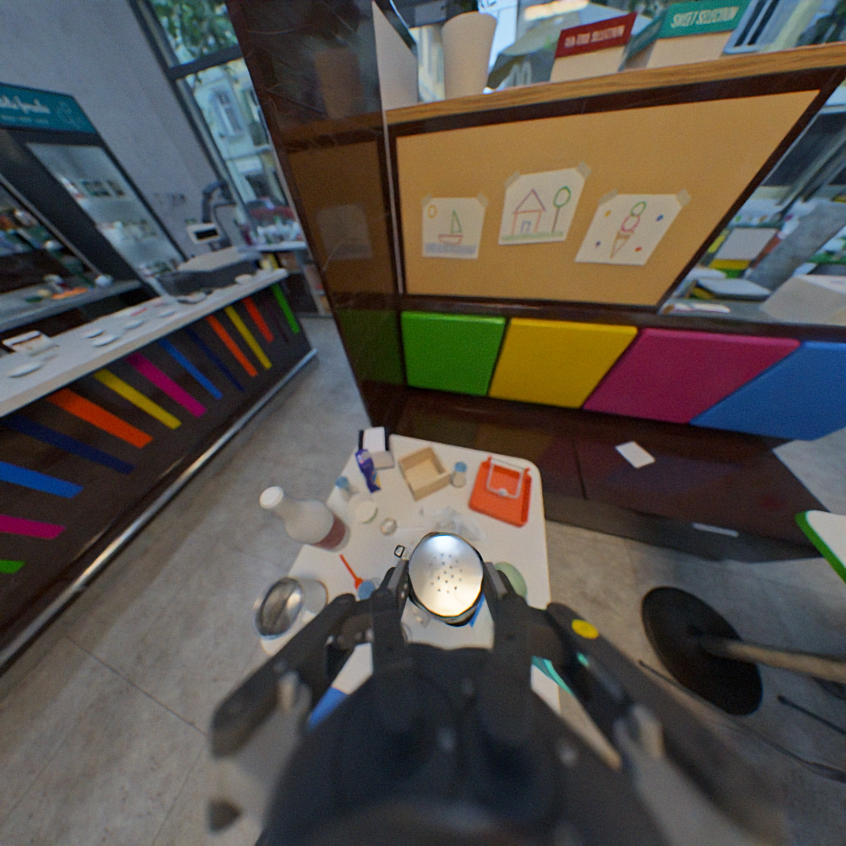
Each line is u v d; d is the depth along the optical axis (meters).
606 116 0.463
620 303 0.721
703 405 0.839
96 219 1.926
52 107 1.409
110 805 0.683
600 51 0.461
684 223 0.549
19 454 0.801
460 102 0.501
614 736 0.060
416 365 1.083
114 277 2.026
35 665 0.913
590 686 0.068
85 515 0.987
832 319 0.674
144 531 1.213
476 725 0.050
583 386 0.923
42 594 0.902
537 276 0.726
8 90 1.267
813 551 0.744
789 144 0.428
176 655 0.923
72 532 0.957
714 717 0.732
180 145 2.309
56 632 0.957
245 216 2.869
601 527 1.052
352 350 0.620
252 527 1.279
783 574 0.976
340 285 0.513
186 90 2.130
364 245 0.577
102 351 0.909
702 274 1.656
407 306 0.900
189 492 1.406
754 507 0.790
